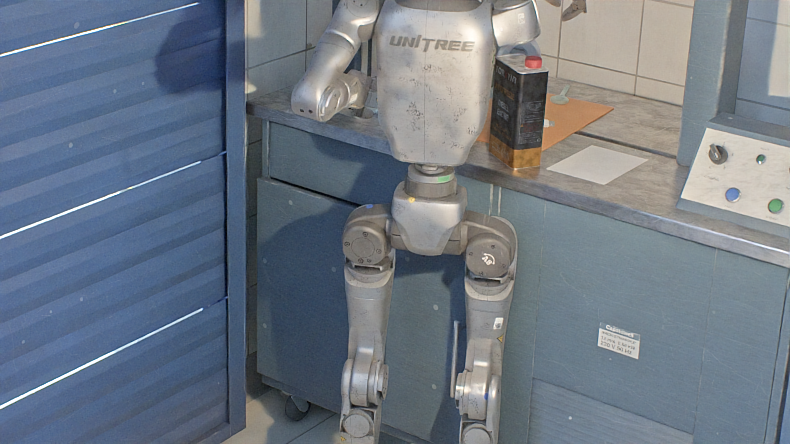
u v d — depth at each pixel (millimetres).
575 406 2973
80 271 2957
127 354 3122
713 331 2737
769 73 3177
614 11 3352
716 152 2691
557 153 2984
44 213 2856
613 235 2805
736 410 2757
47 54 2761
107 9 2864
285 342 3380
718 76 2834
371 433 3028
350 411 2993
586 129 3124
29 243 2828
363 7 2664
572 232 2857
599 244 2829
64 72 2804
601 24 3381
